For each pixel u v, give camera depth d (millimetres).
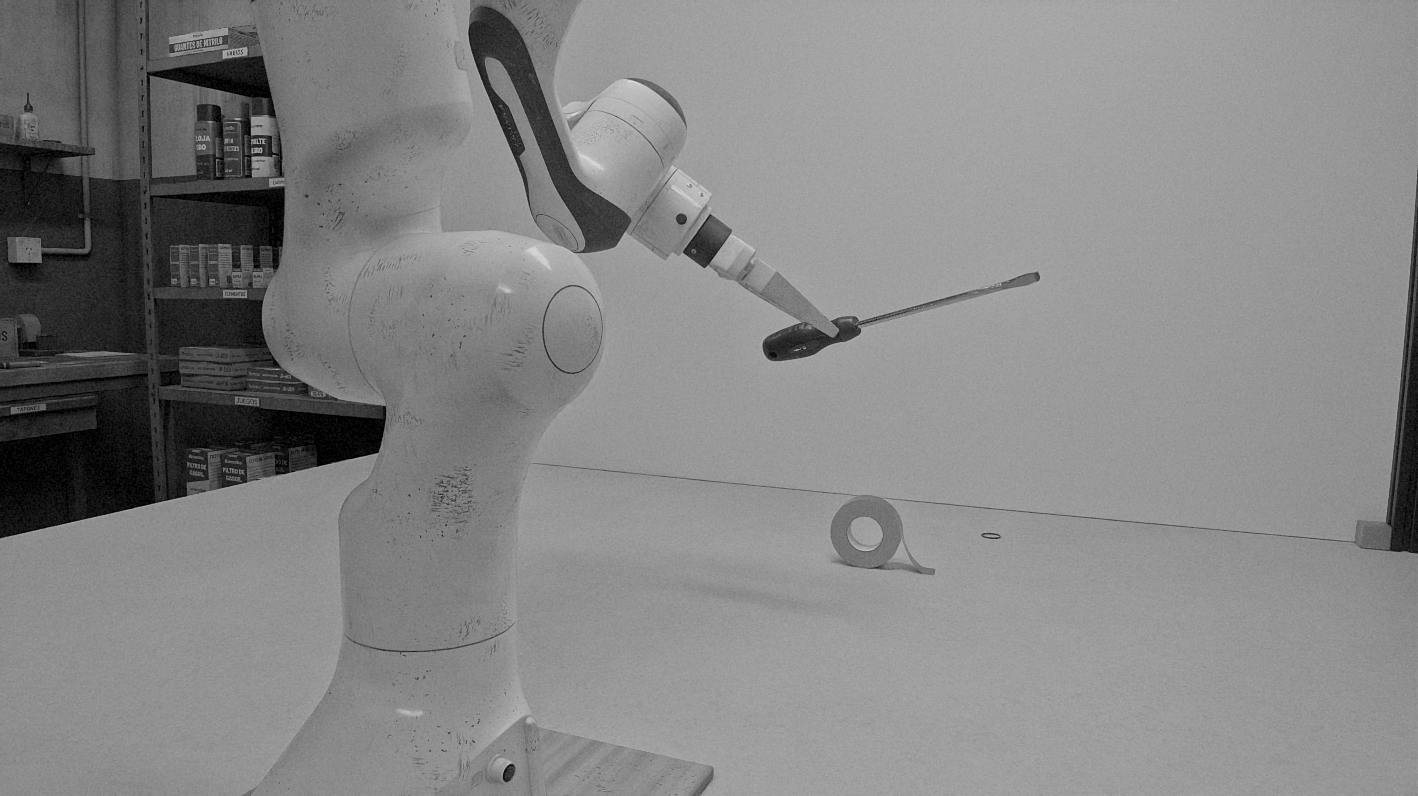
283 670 868
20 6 2732
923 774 703
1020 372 1538
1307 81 1337
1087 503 1518
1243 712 805
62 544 1255
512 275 486
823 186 1632
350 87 480
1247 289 1397
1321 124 1336
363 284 529
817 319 982
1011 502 1564
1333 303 1354
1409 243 1308
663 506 1561
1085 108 1458
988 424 1566
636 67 1743
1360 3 1299
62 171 2901
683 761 699
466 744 546
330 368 558
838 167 1618
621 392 1824
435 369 499
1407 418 1298
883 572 1214
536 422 529
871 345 1628
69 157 2919
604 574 1188
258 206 2744
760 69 1653
